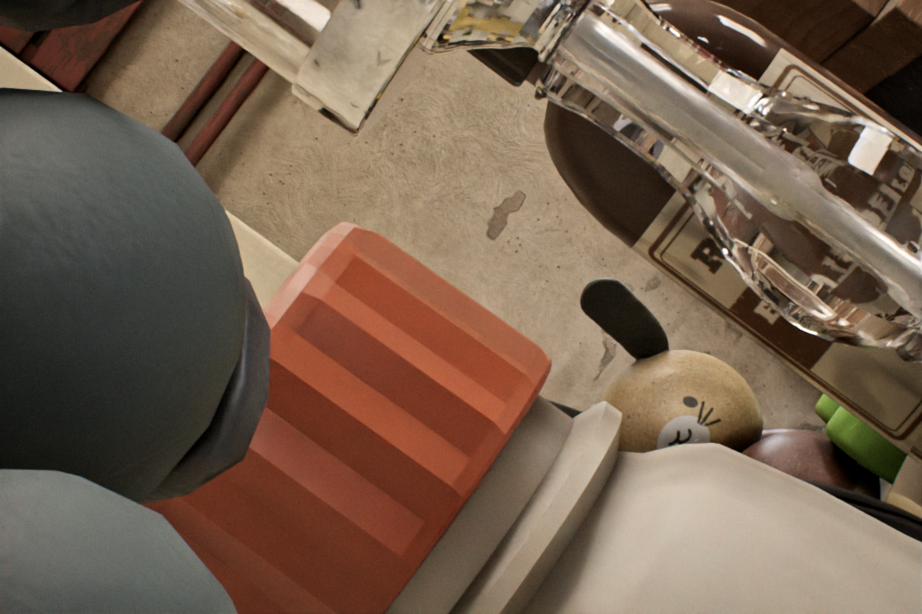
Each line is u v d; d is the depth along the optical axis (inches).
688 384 31.83
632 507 7.70
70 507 3.24
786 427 96.86
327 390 7.46
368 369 7.54
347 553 7.45
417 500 7.45
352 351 7.54
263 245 49.96
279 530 7.46
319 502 7.42
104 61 95.91
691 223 28.63
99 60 95.90
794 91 28.34
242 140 96.09
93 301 3.70
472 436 7.55
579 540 7.62
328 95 24.38
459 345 7.72
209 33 96.35
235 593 7.56
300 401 7.45
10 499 3.22
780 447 31.02
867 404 28.89
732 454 8.00
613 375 96.48
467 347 7.72
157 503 7.52
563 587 7.54
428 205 96.46
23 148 3.76
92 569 3.16
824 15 79.79
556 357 96.35
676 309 96.91
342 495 7.43
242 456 4.10
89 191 3.75
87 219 3.72
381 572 7.44
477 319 7.92
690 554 7.50
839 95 28.45
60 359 3.69
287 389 7.45
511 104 97.08
